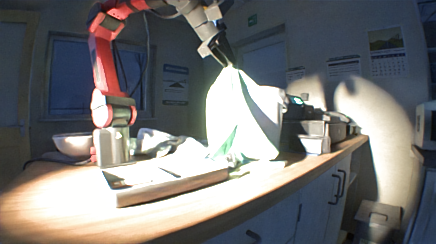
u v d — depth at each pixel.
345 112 1.324
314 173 0.387
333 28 1.325
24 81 1.074
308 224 0.478
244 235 0.280
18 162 1.071
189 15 0.351
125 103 0.408
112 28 0.430
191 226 0.176
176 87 2.564
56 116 1.672
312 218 0.495
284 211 0.364
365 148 1.204
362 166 1.221
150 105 2.451
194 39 2.706
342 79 1.322
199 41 2.769
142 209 0.198
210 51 0.363
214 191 0.265
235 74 0.450
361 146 1.229
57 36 1.578
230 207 0.215
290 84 1.715
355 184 1.215
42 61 1.431
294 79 1.676
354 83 1.249
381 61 1.063
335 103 1.386
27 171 0.274
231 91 0.440
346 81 1.298
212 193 0.257
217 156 0.480
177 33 2.507
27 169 0.286
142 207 0.203
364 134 1.210
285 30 1.700
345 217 1.259
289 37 1.674
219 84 0.458
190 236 0.175
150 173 0.324
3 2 0.996
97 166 0.365
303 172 0.350
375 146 1.143
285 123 0.743
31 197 0.177
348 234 1.261
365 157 1.204
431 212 0.497
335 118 0.774
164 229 0.161
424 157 0.547
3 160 0.977
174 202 0.224
